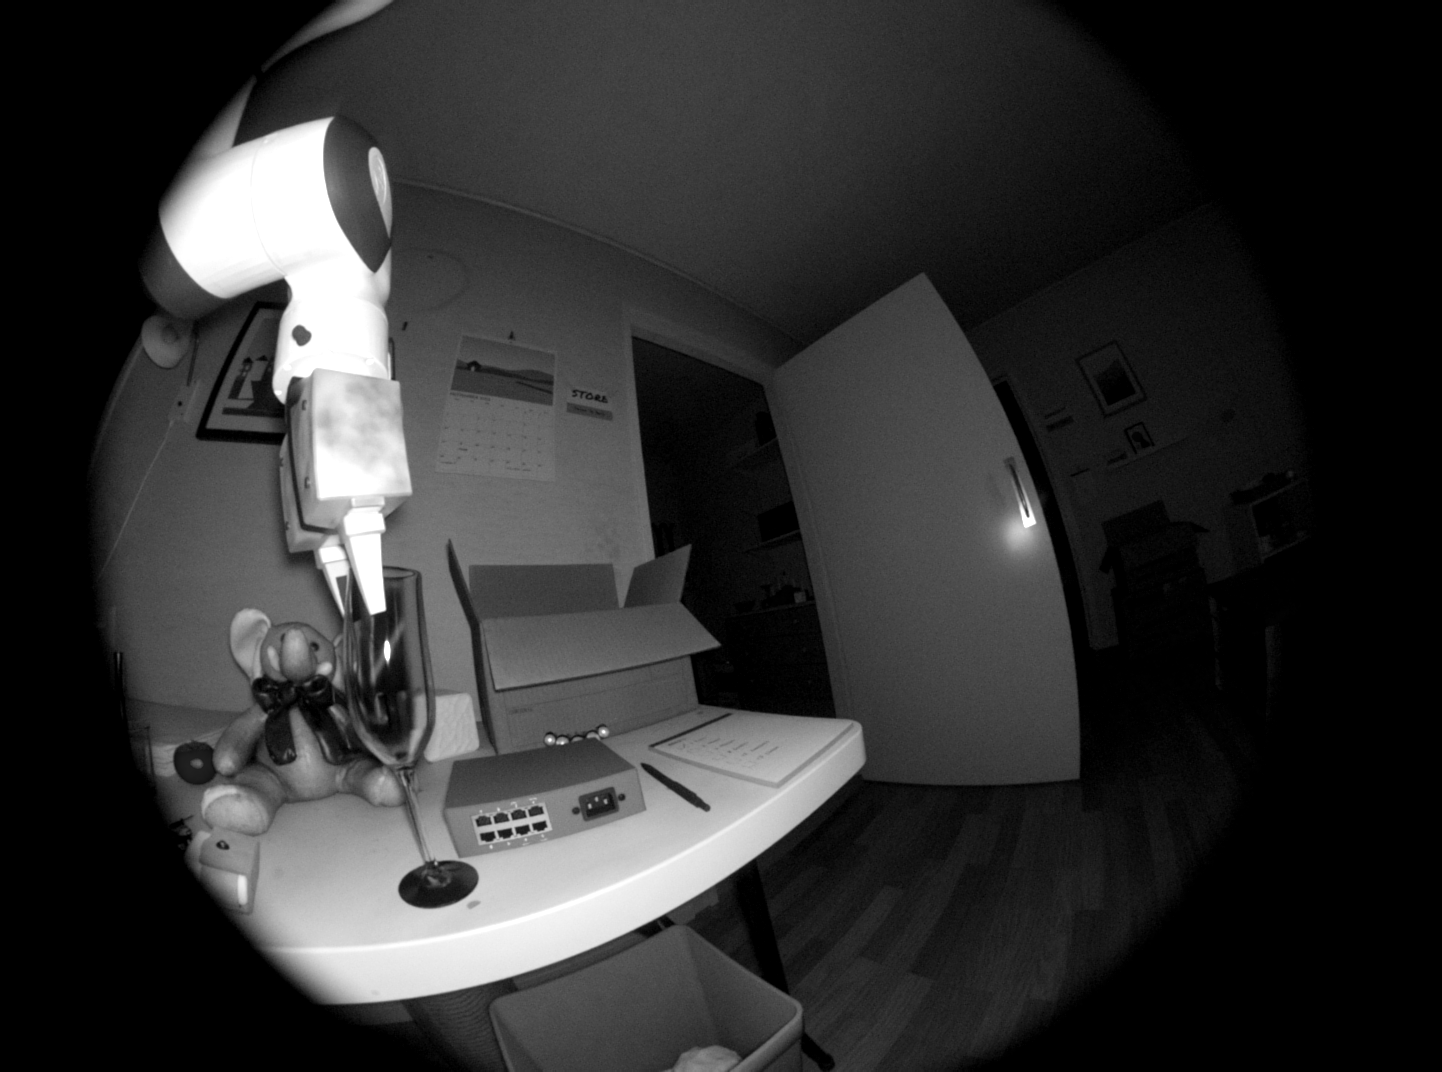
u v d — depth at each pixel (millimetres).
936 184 1077
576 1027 160
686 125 860
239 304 344
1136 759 497
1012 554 933
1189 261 695
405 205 717
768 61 630
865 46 535
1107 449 1435
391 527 577
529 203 1031
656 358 2186
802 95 754
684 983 274
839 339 1482
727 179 1107
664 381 2438
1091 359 1455
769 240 1437
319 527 130
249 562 345
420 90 444
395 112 468
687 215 1258
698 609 3354
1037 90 473
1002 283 1660
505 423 808
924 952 331
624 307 1216
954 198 1134
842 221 1335
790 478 1741
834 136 915
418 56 333
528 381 883
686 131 884
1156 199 633
